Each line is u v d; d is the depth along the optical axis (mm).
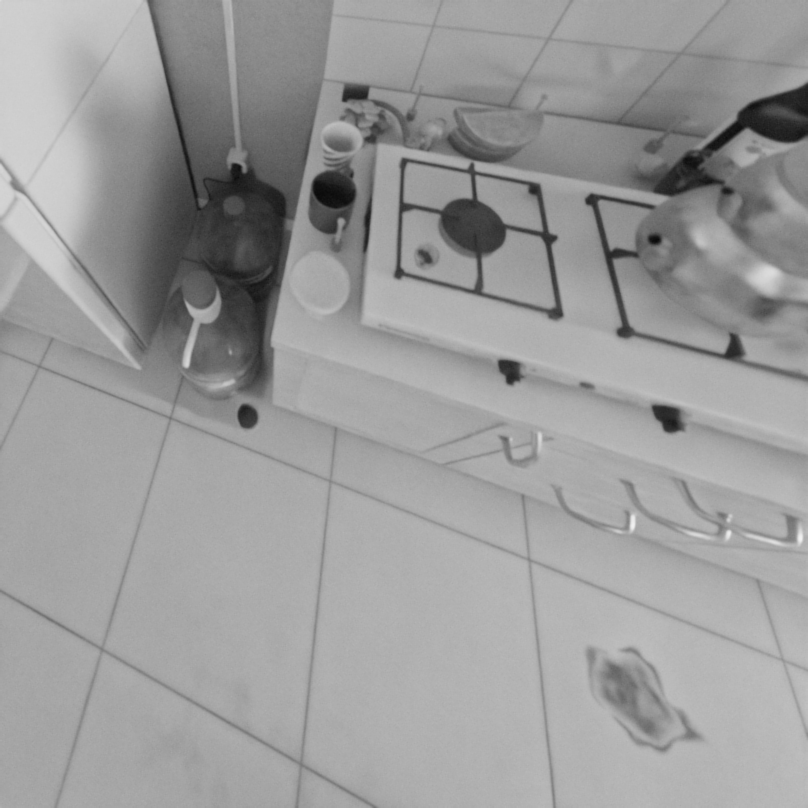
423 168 854
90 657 1108
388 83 1069
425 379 695
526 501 1206
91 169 939
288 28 1041
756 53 768
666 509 831
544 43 873
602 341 645
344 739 993
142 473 1328
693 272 587
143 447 1368
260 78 1193
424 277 704
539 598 1095
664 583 1090
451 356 711
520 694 1007
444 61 975
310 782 962
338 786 956
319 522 1221
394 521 1207
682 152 896
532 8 830
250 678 1061
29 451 1392
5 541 1262
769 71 783
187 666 1082
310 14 993
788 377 597
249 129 1374
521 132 843
